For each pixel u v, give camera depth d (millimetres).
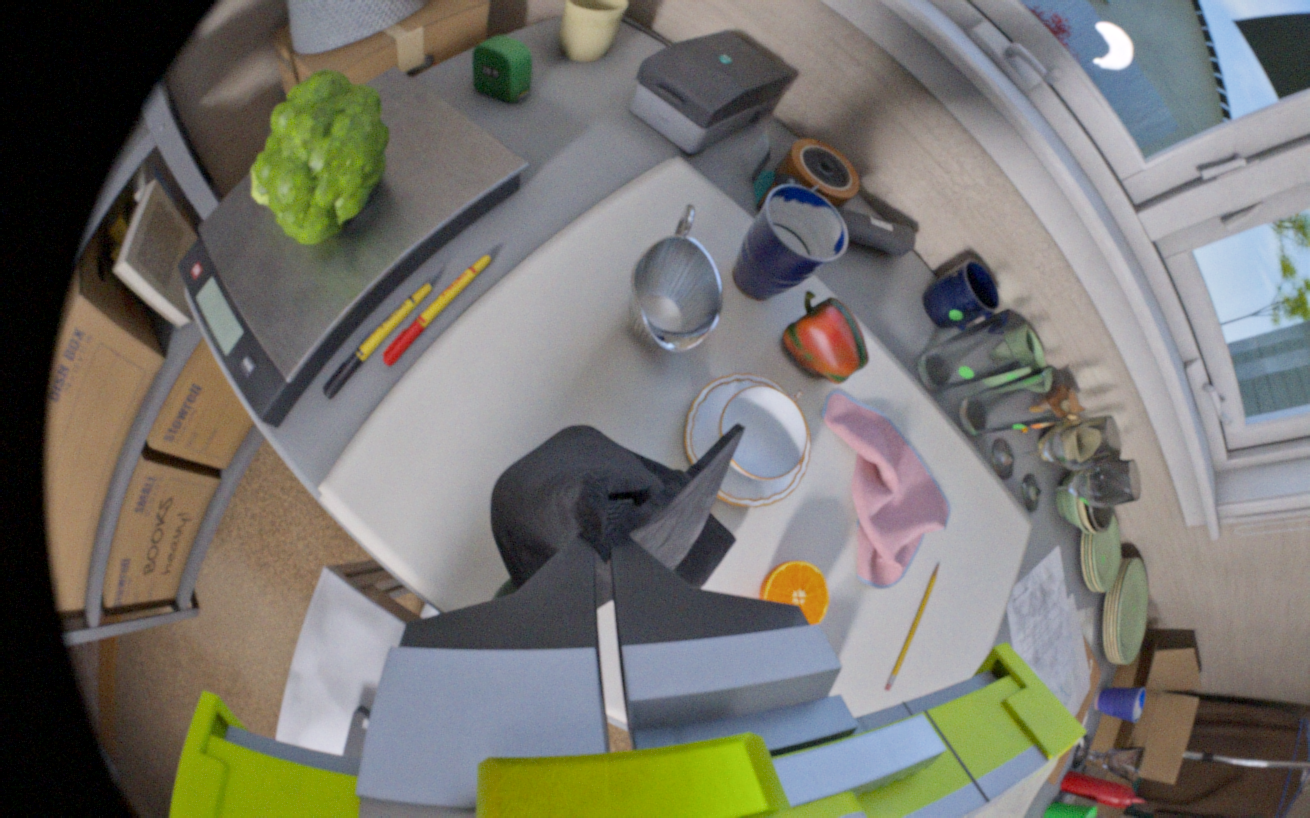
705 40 365
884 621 474
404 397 270
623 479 139
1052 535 716
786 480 417
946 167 488
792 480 419
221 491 441
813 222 392
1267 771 713
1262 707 940
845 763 56
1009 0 293
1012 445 677
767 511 421
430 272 296
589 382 353
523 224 345
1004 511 615
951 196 523
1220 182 303
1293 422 460
